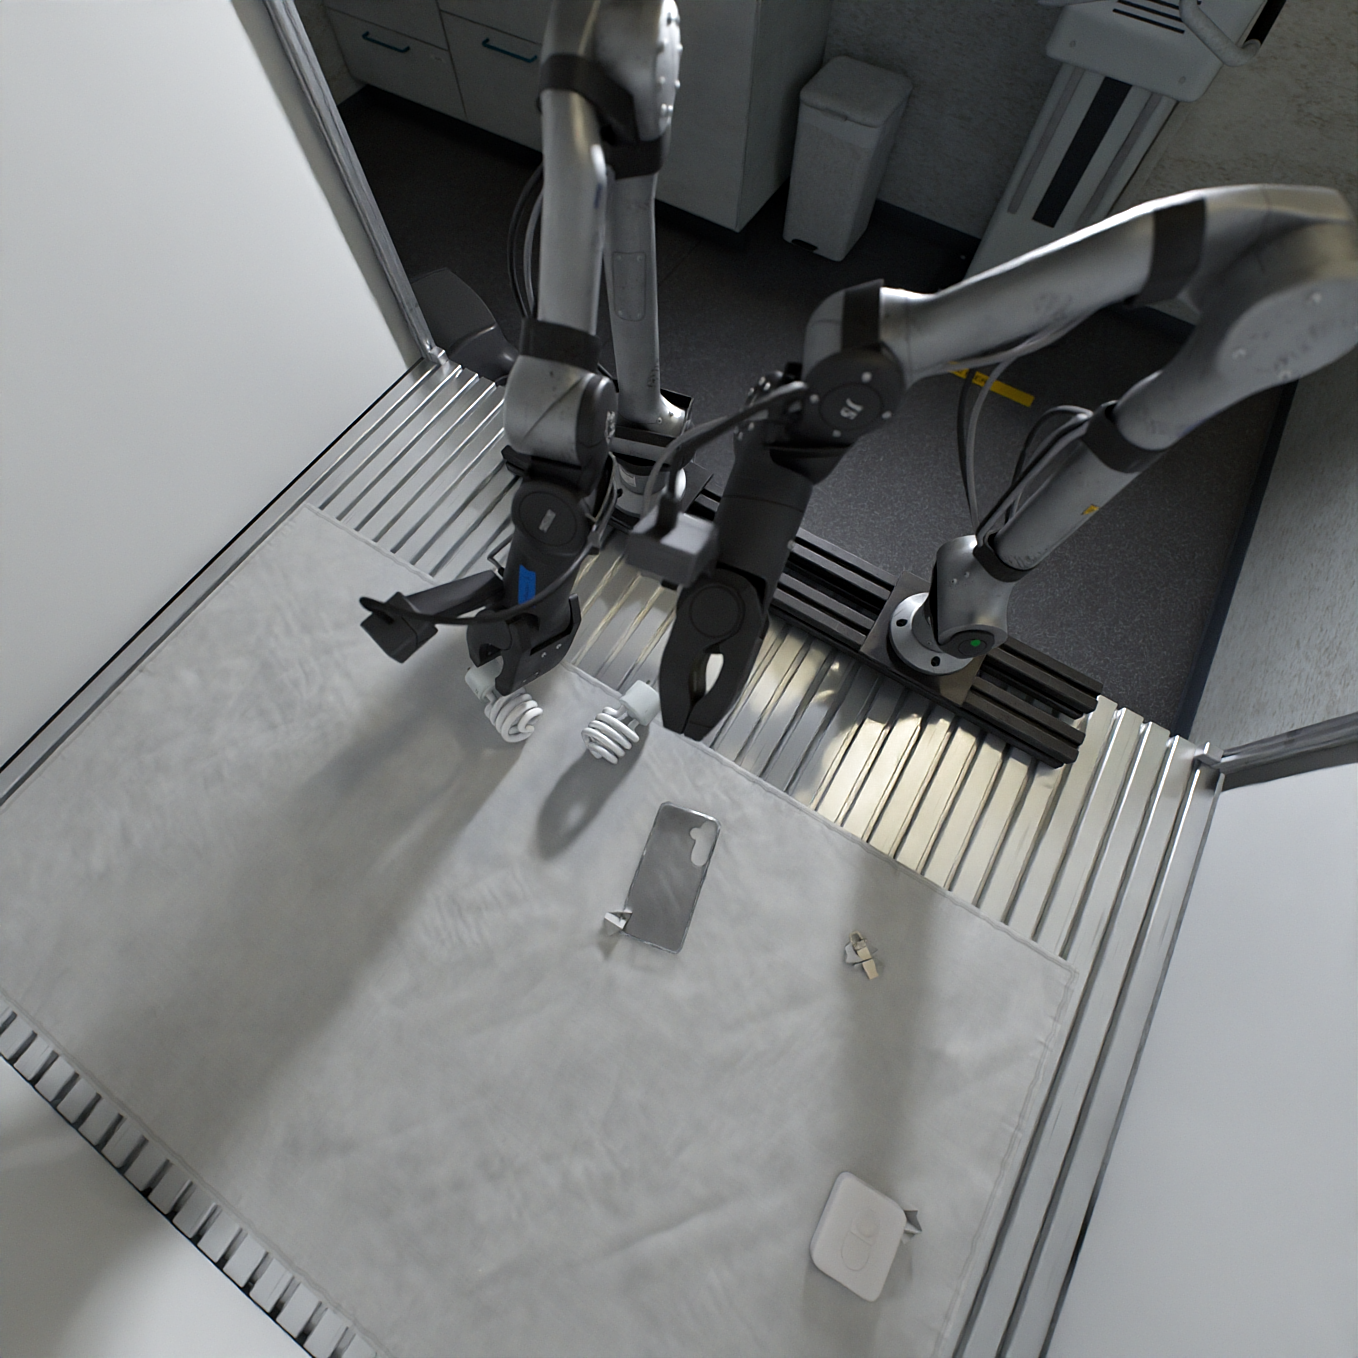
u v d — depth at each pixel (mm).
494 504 874
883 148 1928
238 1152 587
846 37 1901
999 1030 631
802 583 776
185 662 773
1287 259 295
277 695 758
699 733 472
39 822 700
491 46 1965
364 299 830
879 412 394
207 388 715
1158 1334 461
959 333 355
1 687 681
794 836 701
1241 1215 455
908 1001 640
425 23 2056
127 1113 597
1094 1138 597
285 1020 629
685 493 817
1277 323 302
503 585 569
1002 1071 617
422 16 2041
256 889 676
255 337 732
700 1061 619
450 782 721
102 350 609
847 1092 610
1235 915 609
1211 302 327
